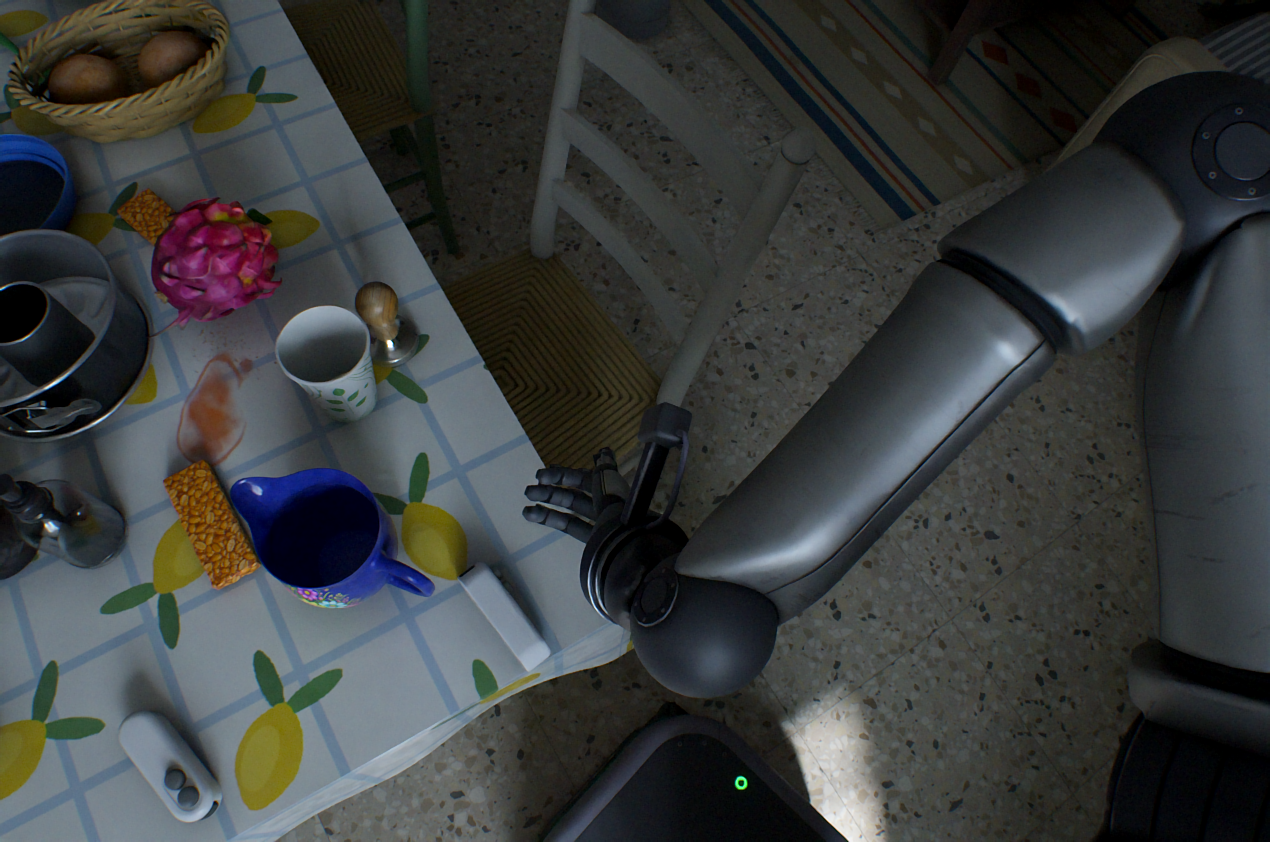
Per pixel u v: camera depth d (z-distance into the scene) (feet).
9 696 1.916
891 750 4.464
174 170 2.704
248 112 2.856
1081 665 4.808
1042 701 4.681
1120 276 0.913
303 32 4.439
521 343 3.692
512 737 4.277
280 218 2.662
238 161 2.750
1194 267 0.933
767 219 2.466
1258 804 0.850
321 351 2.278
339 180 2.760
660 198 2.937
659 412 1.204
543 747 4.272
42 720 1.903
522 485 2.343
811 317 5.734
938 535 5.094
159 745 1.841
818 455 1.037
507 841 4.044
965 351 0.970
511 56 6.574
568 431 3.523
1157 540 0.998
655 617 1.090
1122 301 0.929
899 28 7.338
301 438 2.327
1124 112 0.962
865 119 6.703
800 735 4.452
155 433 2.279
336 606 1.938
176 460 2.251
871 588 4.885
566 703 4.389
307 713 2.000
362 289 2.232
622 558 1.228
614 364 3.719
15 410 2.033
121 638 2.019
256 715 1.981
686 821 3.467
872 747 4.461
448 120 6.177
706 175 6.221
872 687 4.615
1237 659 0.880
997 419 5.539
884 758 4.440
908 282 5.986
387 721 2.016
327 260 2.608
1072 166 0.967
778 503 1.048
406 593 2.166
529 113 6.304
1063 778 4.487
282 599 2.118
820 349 5.621
